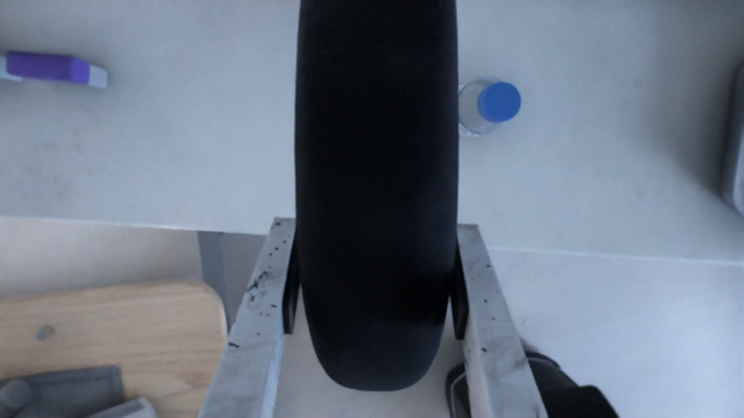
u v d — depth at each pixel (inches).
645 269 59.31
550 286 58.69
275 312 5.00
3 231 53.70
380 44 4.82
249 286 5.25
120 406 22.08
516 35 20.41
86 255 54.57
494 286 5.36
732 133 20.96
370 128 4.75
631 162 21.29
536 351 59.38
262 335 4.78
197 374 22.69
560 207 21.27
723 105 21.33
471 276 5.46
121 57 19.42
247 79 19.84
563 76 20.72
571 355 59.74
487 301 5.20
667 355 60.62
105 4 19.18
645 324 60.01
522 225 21.23
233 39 19.65
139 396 22.61
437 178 4.84
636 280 59.37
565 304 59.04
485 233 21.15
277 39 19.76
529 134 20.86
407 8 4.89
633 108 21.06
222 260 52.60
